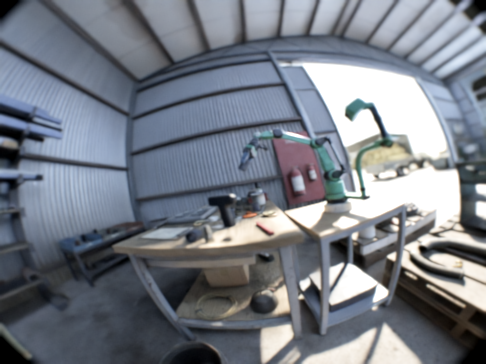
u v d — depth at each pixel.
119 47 1.523
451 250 0.298
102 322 0.335
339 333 0.314
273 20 2.062
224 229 0.537
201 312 0.462
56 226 0.856
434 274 0.255
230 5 1.428
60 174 1.066
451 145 2.178
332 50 2.625
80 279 0.761
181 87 2.692
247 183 2.454
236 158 2.500
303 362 0.196
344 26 2.192
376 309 0.371
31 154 0.627
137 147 2.618
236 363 0.230
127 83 2.412
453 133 2.240
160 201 2.512
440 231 0.482
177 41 2.090
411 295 0.322
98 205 1.626
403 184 2.991
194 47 2.473
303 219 0.591
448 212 0.841
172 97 2.681
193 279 1.103
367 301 0.395
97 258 1.243
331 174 0.594
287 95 2.552
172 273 1.214
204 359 0.234
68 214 1.074
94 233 1.254
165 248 0.376
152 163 2.560
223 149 2.516
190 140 2.562
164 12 1.175
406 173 4.592
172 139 2.471
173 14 1.302
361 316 0.371
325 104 2.610
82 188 1.391
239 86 2.499
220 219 0.724
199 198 2.469
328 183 0.608
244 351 0.309
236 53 2.707
